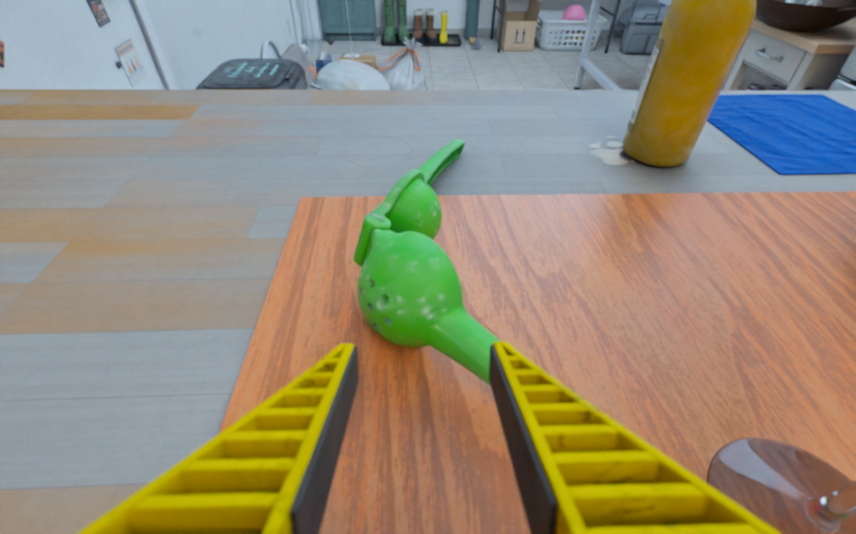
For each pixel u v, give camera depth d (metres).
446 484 0.181
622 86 3.243
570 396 0.095
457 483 0.181
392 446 0.193
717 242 0.311
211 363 0.226
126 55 1.276
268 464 0.073
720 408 0.210
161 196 0.345
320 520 0.079
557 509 0.065
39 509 0.172
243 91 0.524
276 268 0.281
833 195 0.364
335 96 0.517
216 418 0.203
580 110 0.499
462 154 0.410
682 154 0.384
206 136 0.429
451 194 0.356
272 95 0.516
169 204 0.337
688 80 0.341
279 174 0.375
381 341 0.237
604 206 0.344
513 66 3.562
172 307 0.255
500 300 0.263
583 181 0.376
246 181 0.365
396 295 0.196
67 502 0.174
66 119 0.453
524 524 0.170
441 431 0.199
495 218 0.329
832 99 0.539
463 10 4.111
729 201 0.353
